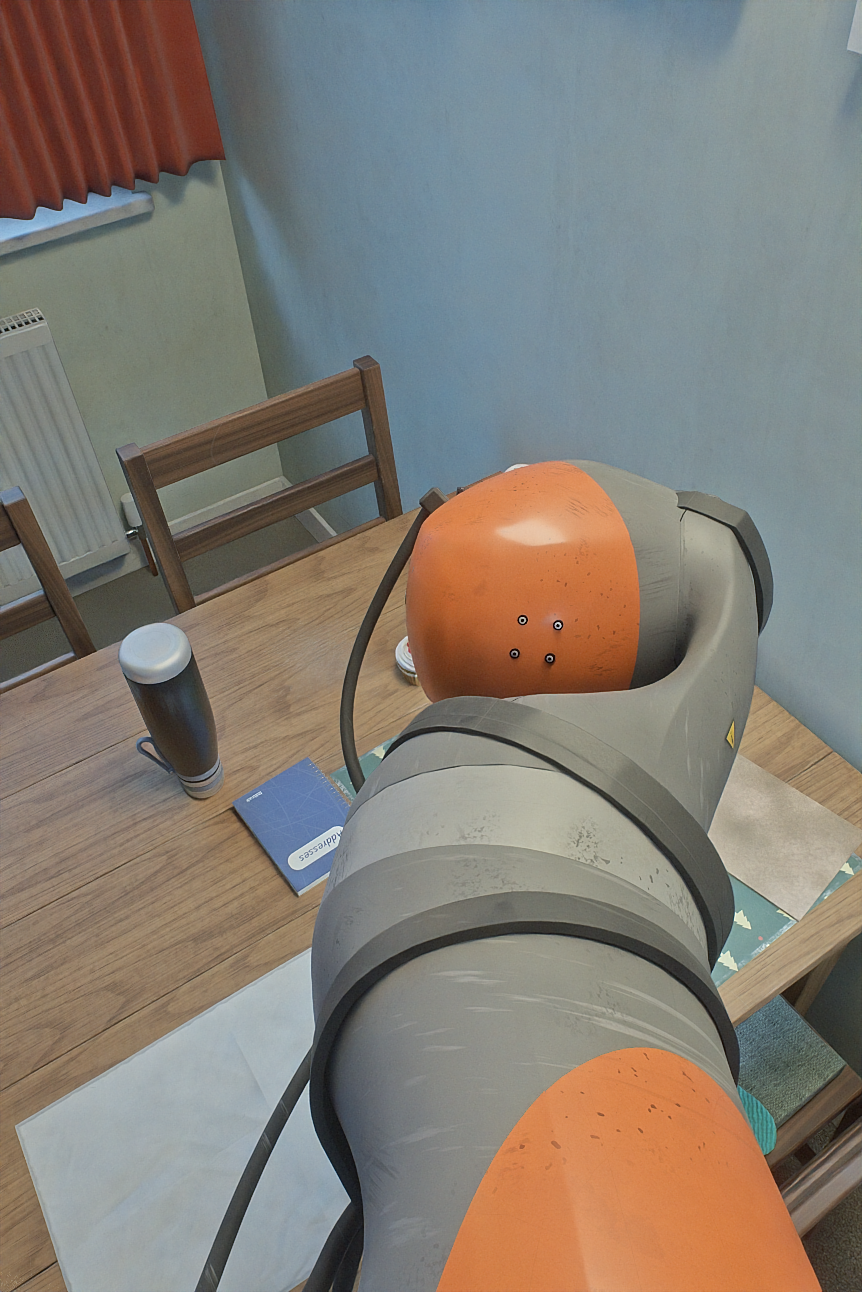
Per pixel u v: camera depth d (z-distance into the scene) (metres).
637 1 0.957
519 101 1.170
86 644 1.471
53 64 1.746
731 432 1.106
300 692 1.268
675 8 0.922
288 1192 0.869
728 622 0.411
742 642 0.415
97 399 2.250
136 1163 0.892
